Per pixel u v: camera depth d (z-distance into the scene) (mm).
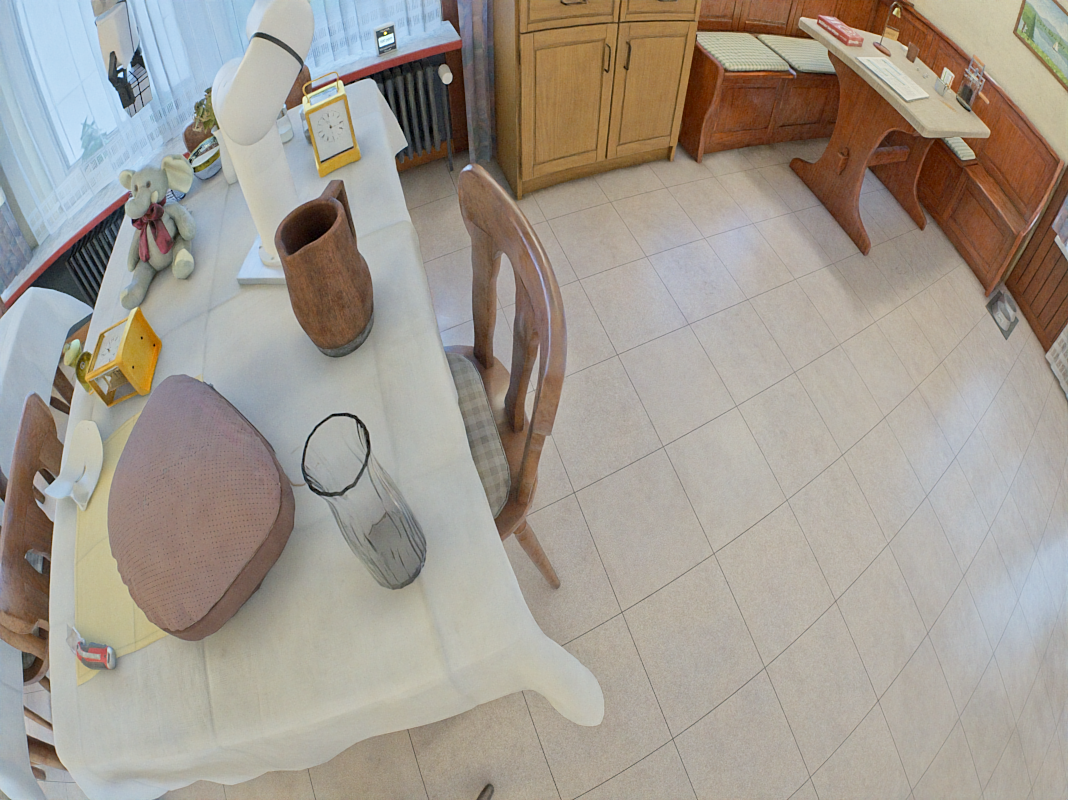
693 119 2168
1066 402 1613
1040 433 1499
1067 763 643
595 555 1294
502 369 1027
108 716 357
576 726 1067
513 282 1791
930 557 1246
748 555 1290
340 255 563
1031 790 681
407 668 463
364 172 896
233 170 888
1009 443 1472
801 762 981
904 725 979
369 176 888
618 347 1651
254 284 738
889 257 2031
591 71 1709
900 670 1070
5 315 739
